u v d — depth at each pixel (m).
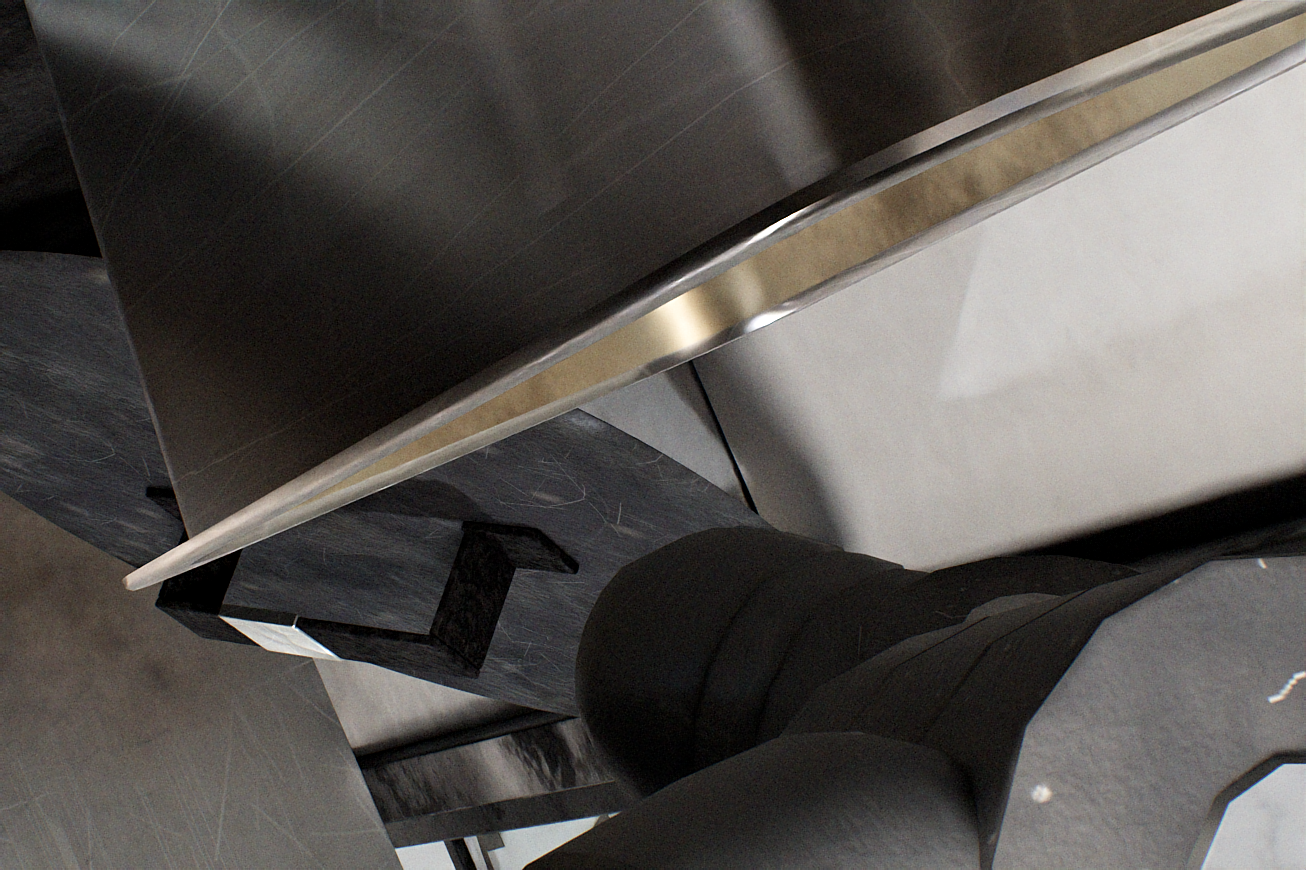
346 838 1.384
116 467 1.030
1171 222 0.824
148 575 0.521
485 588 0.951
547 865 0.092
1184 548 0.854
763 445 1.078
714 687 0.159
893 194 0.542
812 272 0.578
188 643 1.372
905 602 0.156
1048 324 0.893
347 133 0.411
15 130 0.790
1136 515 0.889
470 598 0.944
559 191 0.356
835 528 1.053
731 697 0.158
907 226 0.542
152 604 1.369
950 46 0.296
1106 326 0.868
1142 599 0.086
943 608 0.155
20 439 1.038
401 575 1.038
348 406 0.441
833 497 1.046
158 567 0.513
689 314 0.607
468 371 0.396
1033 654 0.088
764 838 0.083
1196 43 0.287
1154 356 0.853
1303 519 0.796
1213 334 0.825
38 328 0.907
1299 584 0.088
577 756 1.244
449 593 0.935
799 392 1.041
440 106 0.381
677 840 0.086
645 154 0.334
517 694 1.148
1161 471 0.870
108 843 1.334
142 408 0.951
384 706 1.536
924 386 0.967
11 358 0.947
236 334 0.478
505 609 1.034
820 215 0.293
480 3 0.361
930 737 0.091
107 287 0.847
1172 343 0.843
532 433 0.842
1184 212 0.817
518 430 0.595
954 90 0.295
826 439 1.036
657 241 0.337
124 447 1.002
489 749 1.330
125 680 1.355
